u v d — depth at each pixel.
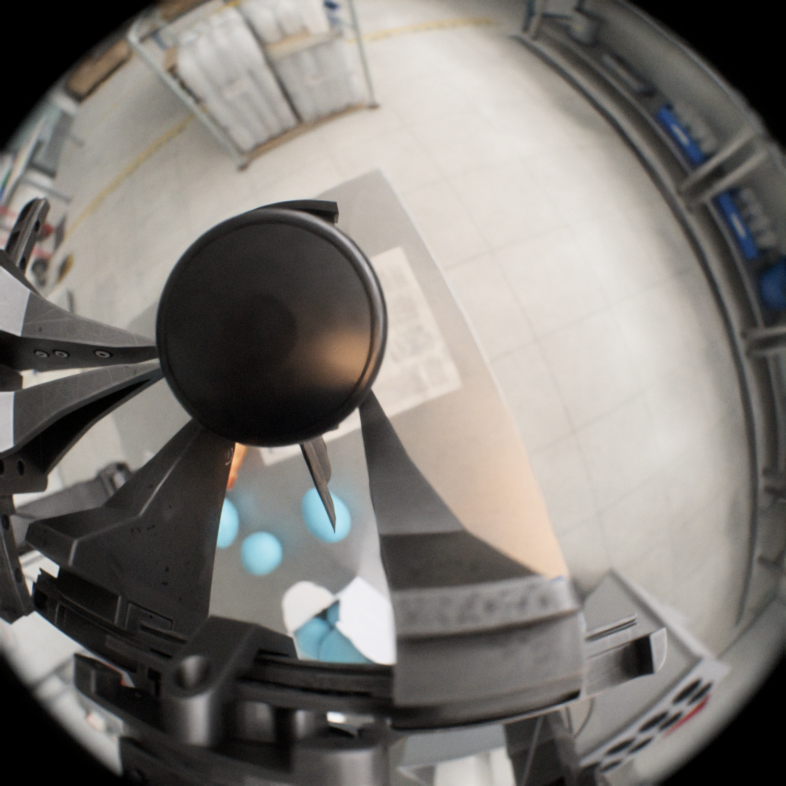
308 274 0.064
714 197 0.936
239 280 0.061
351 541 0.468
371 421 0.089
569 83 1.168
